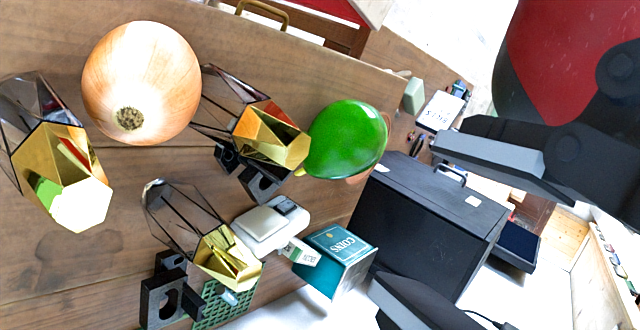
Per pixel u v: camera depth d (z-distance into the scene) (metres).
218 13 0.318
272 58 0.396
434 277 0.754
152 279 0.344
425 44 2.966
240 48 0.356
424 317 0.088
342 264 0.592
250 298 0.572
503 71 0.347
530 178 0.078
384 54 0.894
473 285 0.993
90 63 0.213
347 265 0.592
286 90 0.437
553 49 0.296
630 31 0.263
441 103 1.259
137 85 0.209
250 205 0.477
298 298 0.687
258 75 0.391
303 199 0.577
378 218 0.817
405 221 0.786
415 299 0.099
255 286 0.566
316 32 0.896
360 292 0.780
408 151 1.324
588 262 1.159
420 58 1.068
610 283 0.823
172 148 0.343
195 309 0.360
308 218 0.492
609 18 0.264
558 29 0.290
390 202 0.803
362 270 0.652
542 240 5.438
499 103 0.361
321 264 0.610
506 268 1.194
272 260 0.583
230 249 0.287
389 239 0.804
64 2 0.212
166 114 0.225
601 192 0.062
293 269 0.643
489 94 5.646
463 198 0.940
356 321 0.682
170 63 0.221
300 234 0.619
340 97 0.534
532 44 0.312
